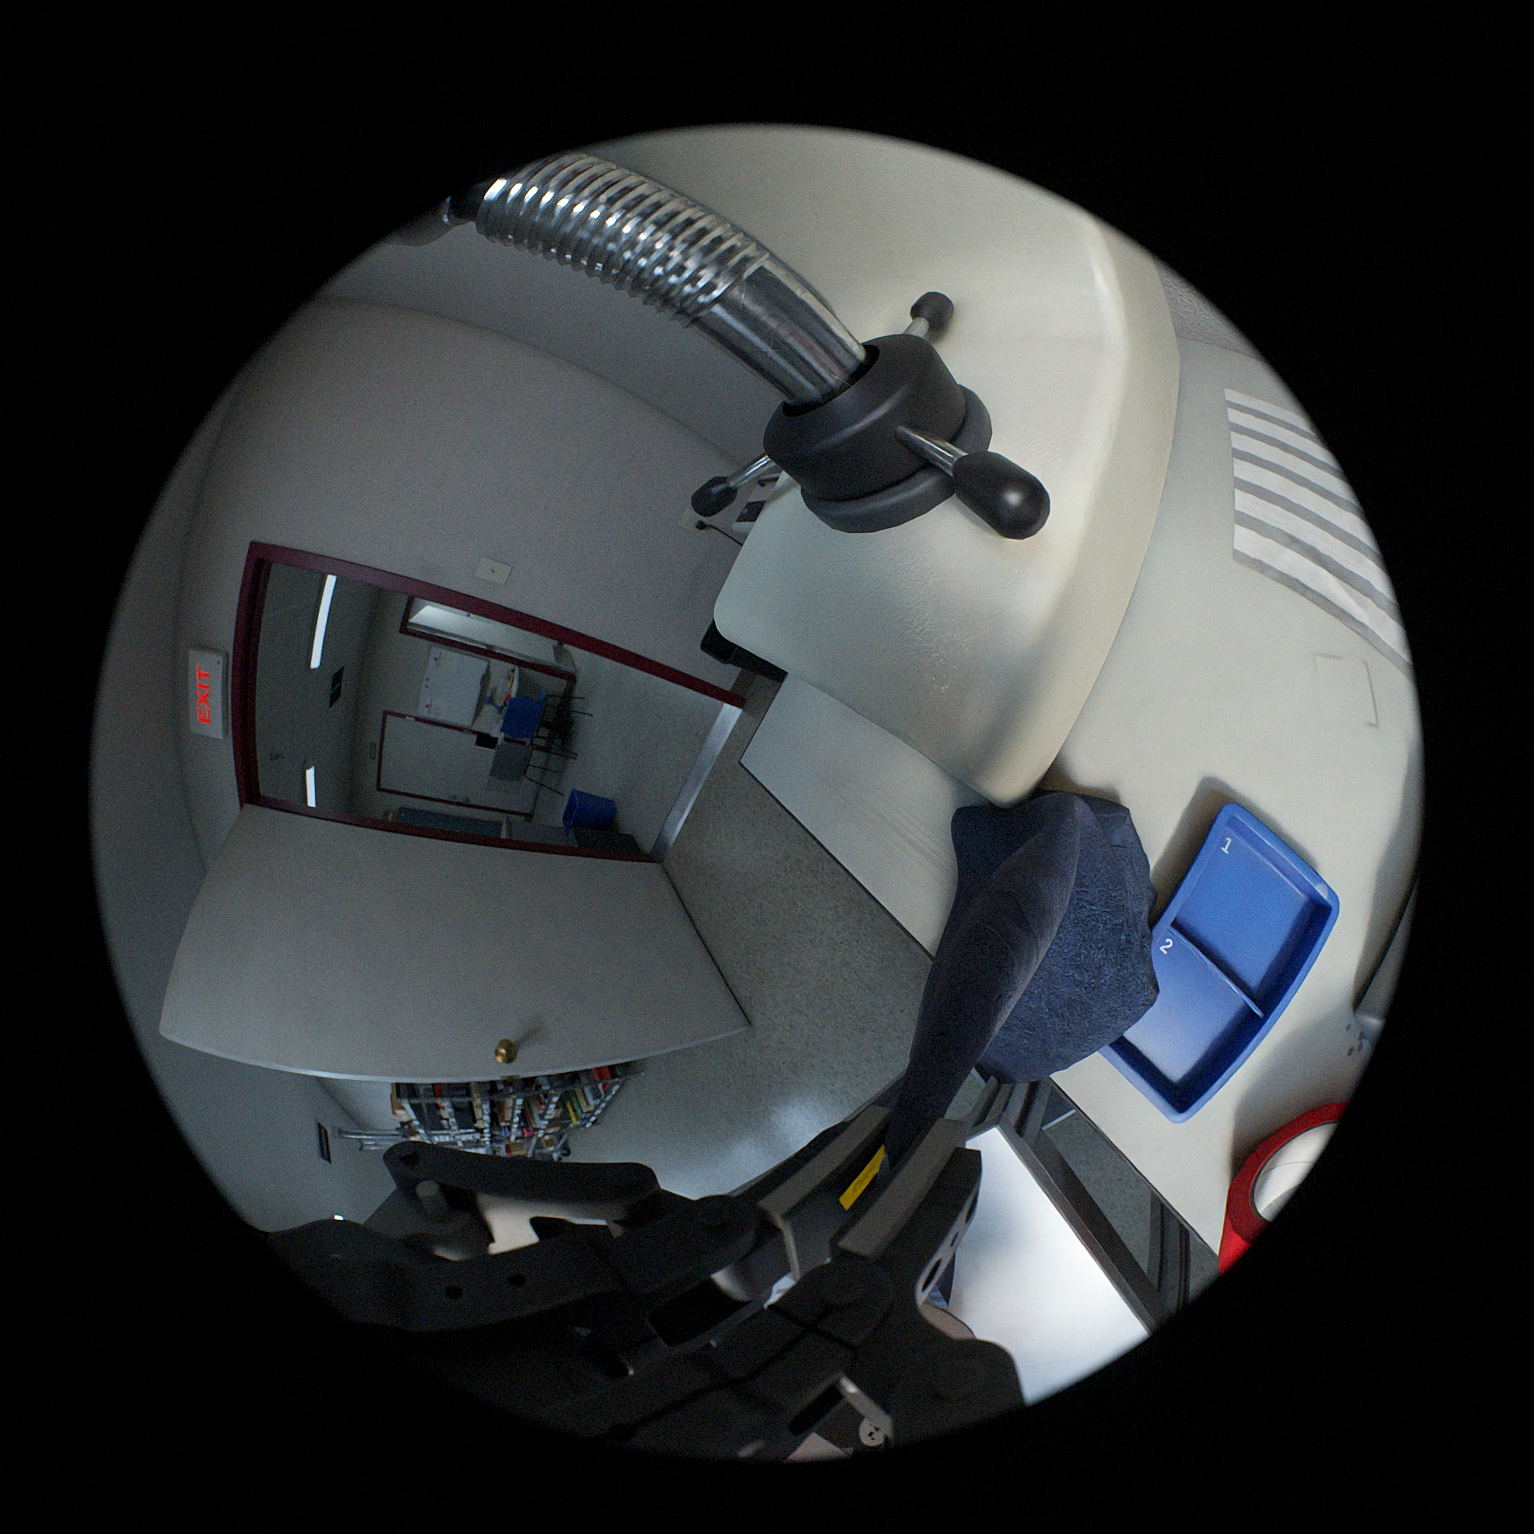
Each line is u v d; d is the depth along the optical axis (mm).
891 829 278
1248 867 94
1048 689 118
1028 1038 164
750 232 63
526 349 537
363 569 673
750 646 205
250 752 636
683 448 1020
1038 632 95
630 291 50
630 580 1233
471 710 3597
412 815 3576
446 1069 668
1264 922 79
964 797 241
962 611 108
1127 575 123
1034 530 65
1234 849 103
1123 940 122
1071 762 190
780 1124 1225
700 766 1968
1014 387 80
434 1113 1651
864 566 139
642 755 2482
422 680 3100
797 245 70
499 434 695
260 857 603
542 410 714
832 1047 1162
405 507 662
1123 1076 122
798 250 74
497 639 3710
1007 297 54
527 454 787
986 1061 193
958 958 95
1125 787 163
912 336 73
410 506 670
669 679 1535
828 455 105
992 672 102
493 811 4377
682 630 1454
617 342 529
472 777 4002
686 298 54
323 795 2168
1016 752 130
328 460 388
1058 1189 108
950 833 244
